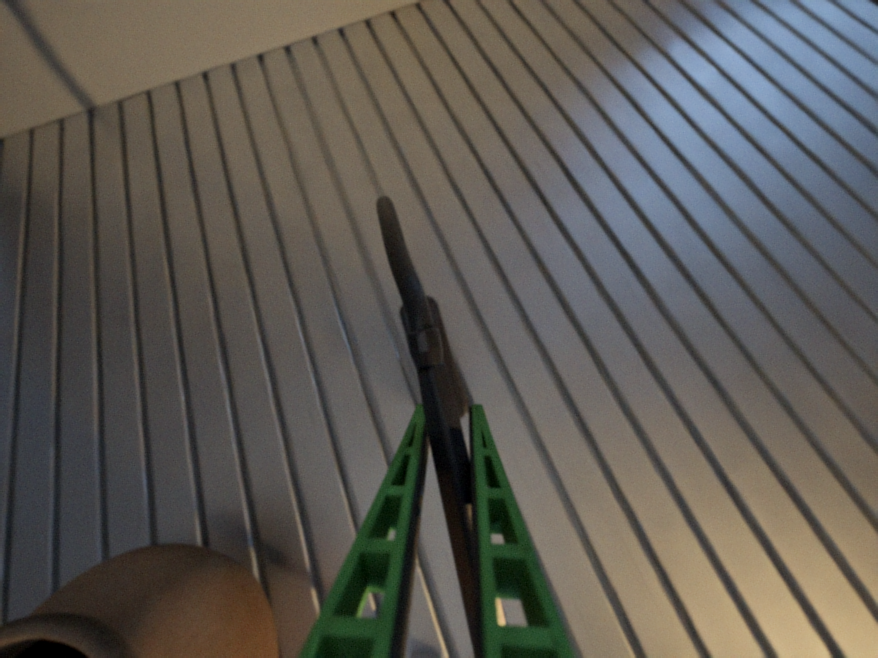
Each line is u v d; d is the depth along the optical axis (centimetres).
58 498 34.4
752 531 30.1
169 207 45.7
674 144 43.8
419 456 9.9
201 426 35.3
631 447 31.9
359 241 43.3
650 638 27.1
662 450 31.7
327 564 30.3
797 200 39.8
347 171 45.8
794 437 31.3
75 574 31.4
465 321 37.3
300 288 40.1
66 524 32.9
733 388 33.1
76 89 51.0
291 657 28.2
